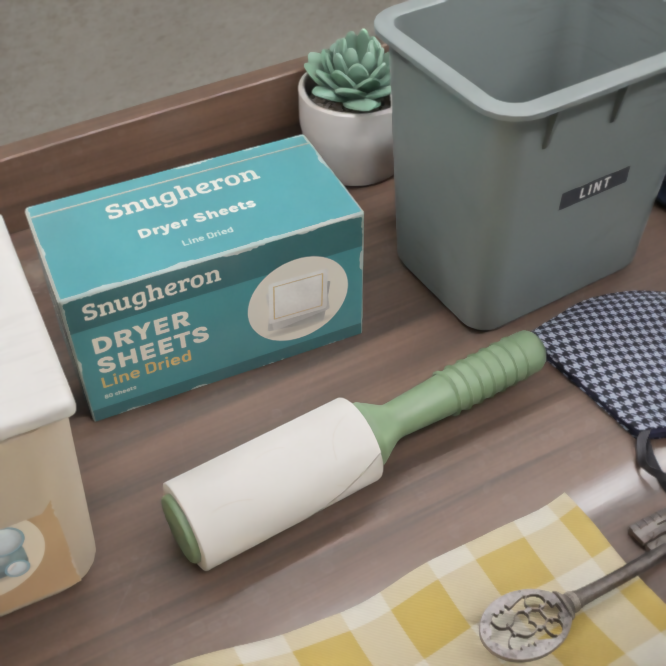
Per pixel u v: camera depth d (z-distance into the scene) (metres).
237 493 0.456
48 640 0.452
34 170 0.644
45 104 0.719
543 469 0.519
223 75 0.782
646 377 0.550
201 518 0.447
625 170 0.547
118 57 0.725
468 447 0.530
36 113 0.720
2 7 0.657
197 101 0.675
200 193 0.539
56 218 0.525
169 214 0.526
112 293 0.489
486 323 0.582
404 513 0.500
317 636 0.448
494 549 0.482
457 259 0.564
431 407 0.510
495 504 0.503
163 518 0.500
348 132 0.656
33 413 0.368
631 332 0.576
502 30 0.578
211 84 0.689
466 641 0.448
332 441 0.476
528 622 0.443
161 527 0.496
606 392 0.547
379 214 0.676
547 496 0.506
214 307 0.525
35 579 0.437
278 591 0.469
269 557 0.483
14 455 0.379
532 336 0.539
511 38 0.586
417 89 0.522
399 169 0.580
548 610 0.459
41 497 0.406
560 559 0.477
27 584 0.437
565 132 0.493
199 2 0.730
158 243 0.509
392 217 0.674
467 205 0.528
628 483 0.511
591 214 0.560
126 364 0.526
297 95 0.715
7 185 0.641
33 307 0.410
